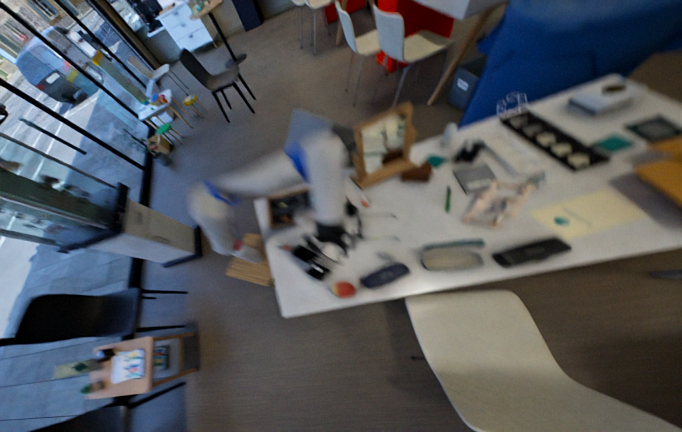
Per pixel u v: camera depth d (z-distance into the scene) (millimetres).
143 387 1272
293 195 1031
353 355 1309
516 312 798
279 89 2836
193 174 2744
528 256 591
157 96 2831
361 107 2153
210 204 474
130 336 1969
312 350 1403
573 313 1051
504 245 657
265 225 1027
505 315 807
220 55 4066
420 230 763
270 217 1020
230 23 4125
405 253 749
